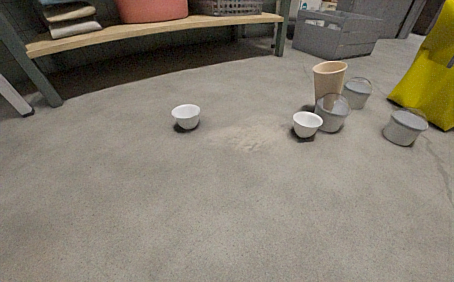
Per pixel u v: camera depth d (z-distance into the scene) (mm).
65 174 375
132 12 606
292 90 657
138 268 260
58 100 564
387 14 1367
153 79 711
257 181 371
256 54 955
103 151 423
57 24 520
